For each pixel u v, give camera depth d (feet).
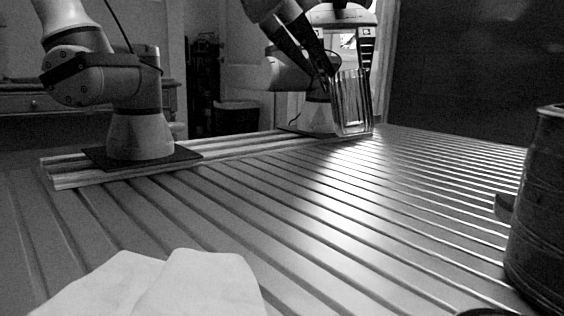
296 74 2.971
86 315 0.946
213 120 12.910
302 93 10.016
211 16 13.117
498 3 3.283
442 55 3.744
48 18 1.665
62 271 1.154
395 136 3.604
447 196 1.953
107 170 1.928
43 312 0.961
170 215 1.618
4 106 5.131
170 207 1.682
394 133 3.757
